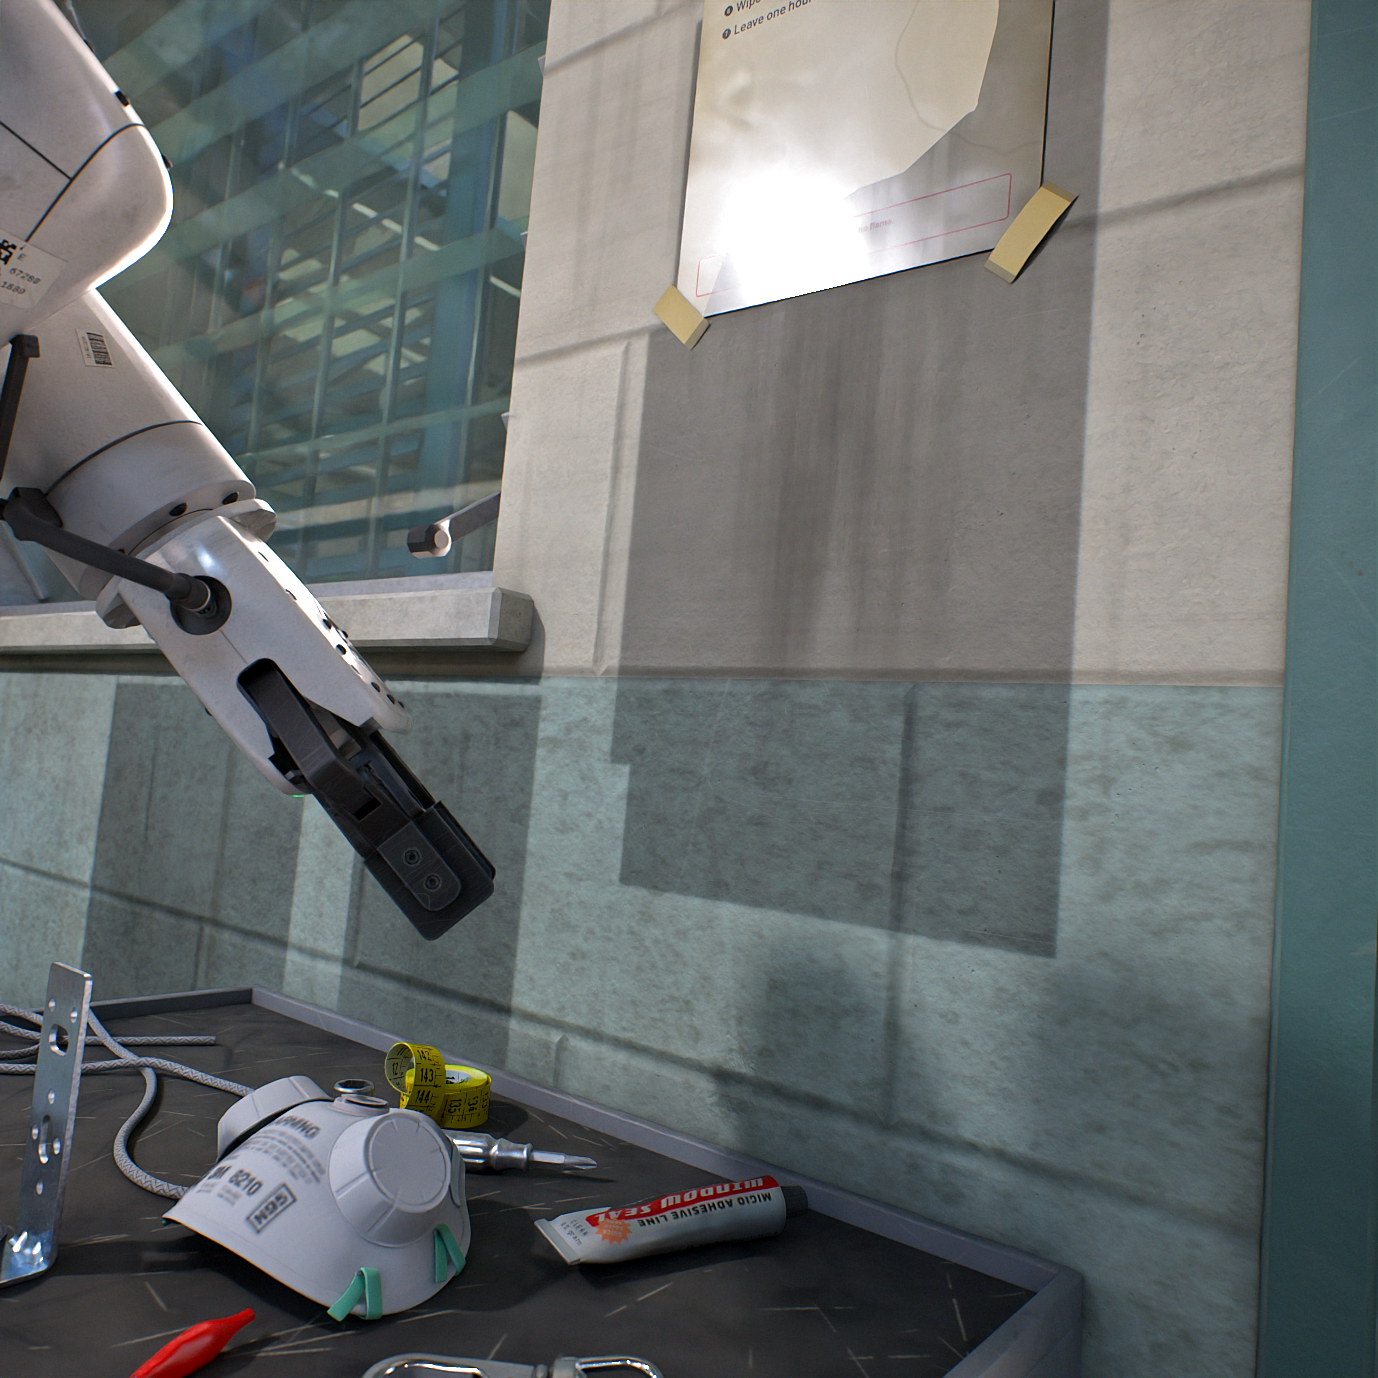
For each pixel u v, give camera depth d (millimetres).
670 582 594
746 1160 510
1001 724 468
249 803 827
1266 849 400
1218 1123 399
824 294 553
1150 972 420
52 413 379
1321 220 408
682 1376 340
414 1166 381
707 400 593
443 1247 391
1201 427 432
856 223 545
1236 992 401
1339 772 383
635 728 597
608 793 603
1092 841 439
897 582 507
